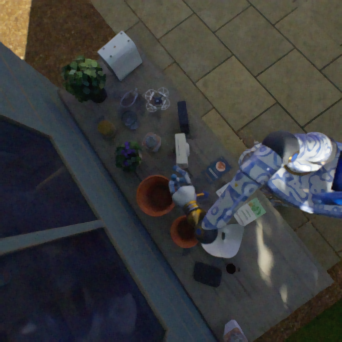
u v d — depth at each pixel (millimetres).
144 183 880
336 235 1648
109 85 1105
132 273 602
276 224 900
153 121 1043
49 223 1944
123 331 1721
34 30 2336
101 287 1797
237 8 2061
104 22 2231
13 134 1321
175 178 760
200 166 979
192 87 1990
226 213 596
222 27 2049
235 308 870
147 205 899
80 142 960
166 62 2064
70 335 1749
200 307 887
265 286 869
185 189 711
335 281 1603
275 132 565
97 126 1076
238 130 1874
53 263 1881
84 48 2212
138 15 2191
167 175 992
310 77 1866
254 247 897
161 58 2078
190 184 738
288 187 953
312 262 861
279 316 846
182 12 2130
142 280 613
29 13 2377
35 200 1997
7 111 560
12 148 1413
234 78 1952
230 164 963
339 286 1598
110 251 1835
